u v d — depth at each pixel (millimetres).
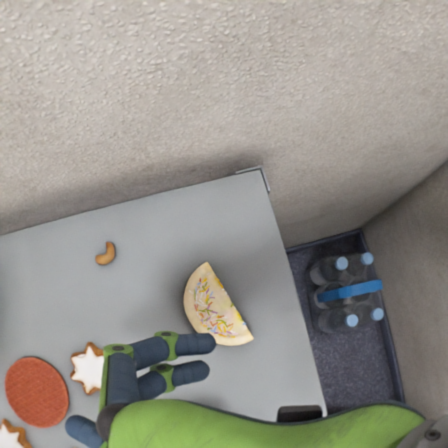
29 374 341
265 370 344
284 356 348
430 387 855
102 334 358
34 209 407
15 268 379
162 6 183
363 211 932
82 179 371
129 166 373
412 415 69
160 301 367
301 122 368
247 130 360
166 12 189
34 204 394
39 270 378
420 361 912
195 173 434
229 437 87
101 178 381
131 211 394
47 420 326
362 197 769
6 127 246
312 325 1181
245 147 397
